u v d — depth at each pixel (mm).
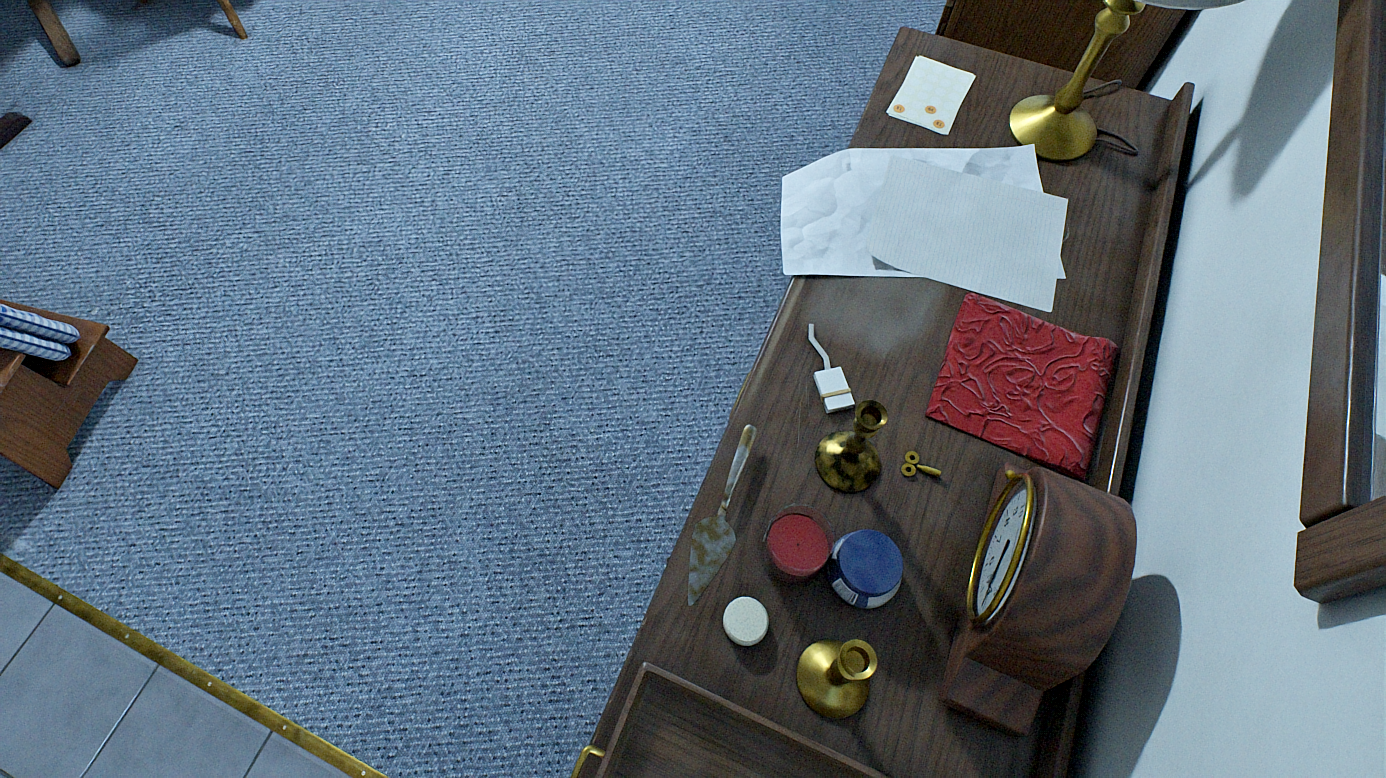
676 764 941
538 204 2421
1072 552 817
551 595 1876
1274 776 613
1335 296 719
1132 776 804
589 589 1880
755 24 2763
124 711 1785
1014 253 1271
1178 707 771
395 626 1853
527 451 2047
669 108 2590
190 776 1720
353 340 2217
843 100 2584
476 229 2384
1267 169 1020
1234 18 1367
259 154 2550
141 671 1824
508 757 1719
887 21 2751
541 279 2293
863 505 1088
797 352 1201
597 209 2406
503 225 2388
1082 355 1175
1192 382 1003
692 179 2449
